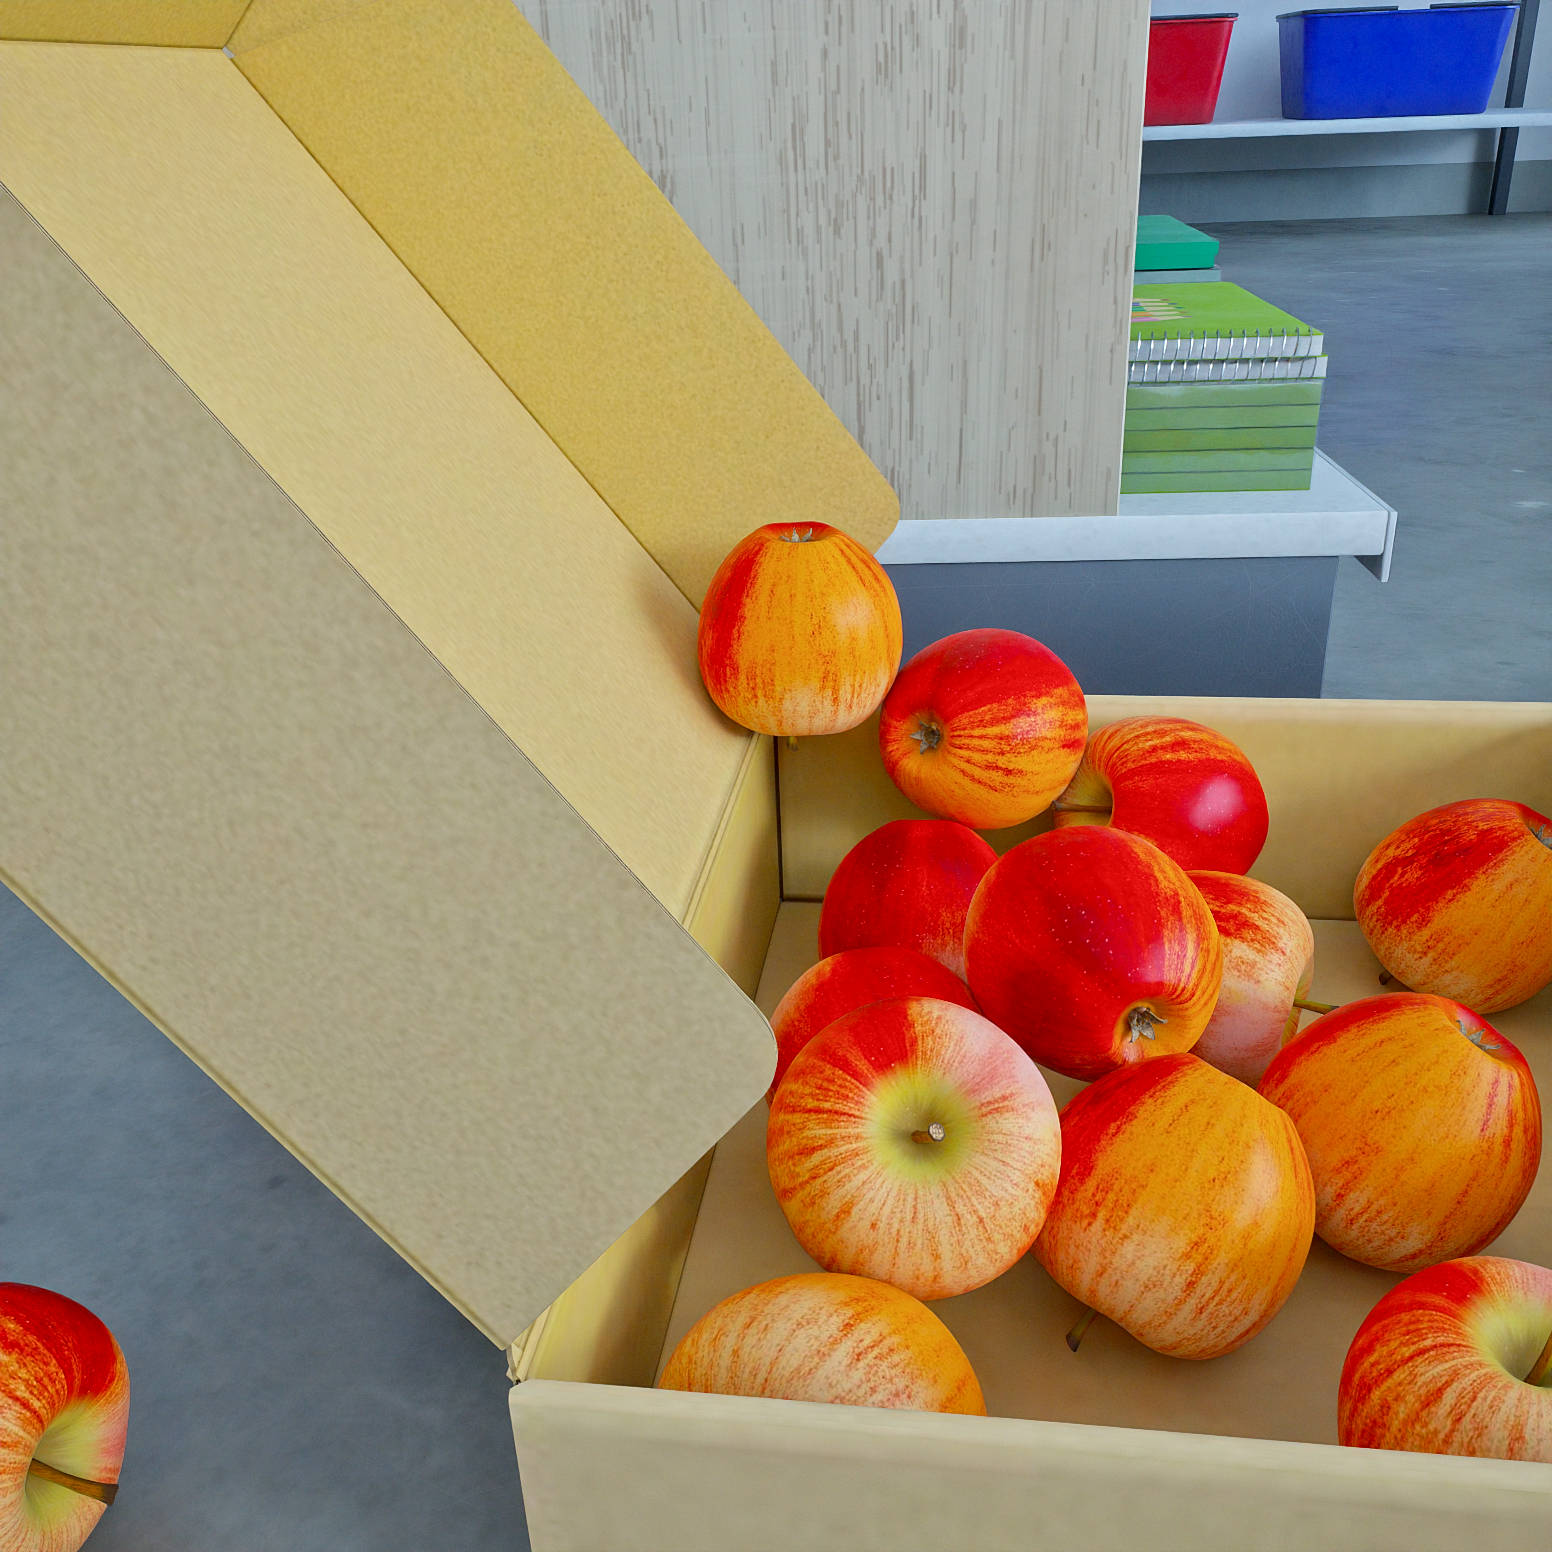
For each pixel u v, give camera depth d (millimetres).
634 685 495
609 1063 249
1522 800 571
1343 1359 398
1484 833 509
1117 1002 408
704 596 577
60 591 225
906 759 524
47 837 246
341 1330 422
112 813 242
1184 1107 377
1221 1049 467
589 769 437
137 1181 485
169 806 240
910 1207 345
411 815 233
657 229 522
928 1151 358
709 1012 241
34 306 206
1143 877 423
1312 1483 259
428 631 407
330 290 477
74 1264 451
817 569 500
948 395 709
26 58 406
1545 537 1079
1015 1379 396
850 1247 349
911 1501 274
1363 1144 394
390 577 407
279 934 248
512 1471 377
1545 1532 256
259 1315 429
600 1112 254
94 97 424
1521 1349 319
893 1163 351
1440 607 949
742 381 541
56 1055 551
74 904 251
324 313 465
